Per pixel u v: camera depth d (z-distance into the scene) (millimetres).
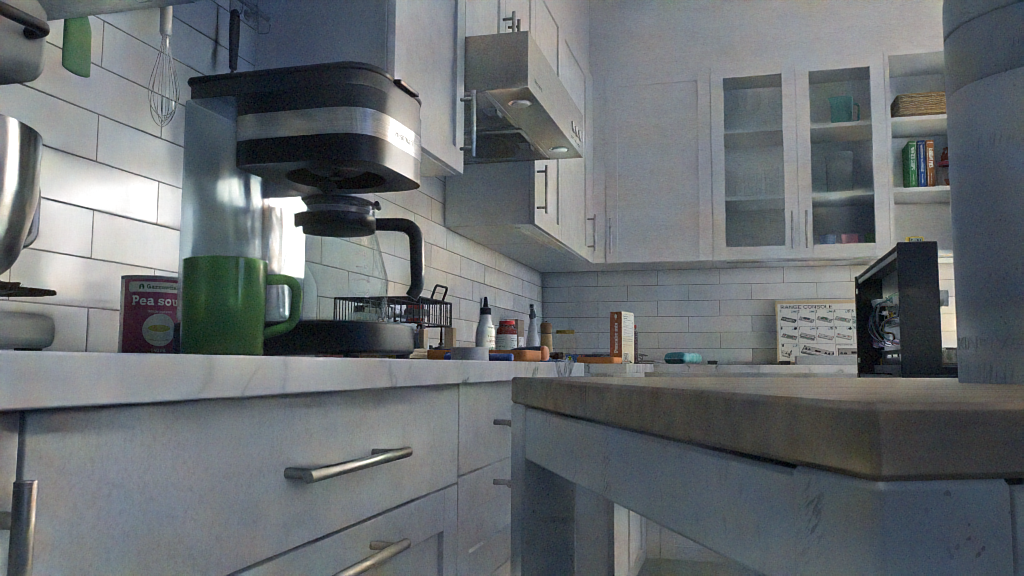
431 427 1155
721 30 3981
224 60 1718
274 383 689
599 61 4125
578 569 2744
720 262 3950
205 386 601
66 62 1233
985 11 390
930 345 1837
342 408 900
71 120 1321
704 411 247
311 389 748
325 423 863
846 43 3825
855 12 3827
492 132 2560
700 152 3931
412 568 1102
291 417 799
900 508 169
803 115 3824
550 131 2545
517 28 2596
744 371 3485
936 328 1837
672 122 3989
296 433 807
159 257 1514
